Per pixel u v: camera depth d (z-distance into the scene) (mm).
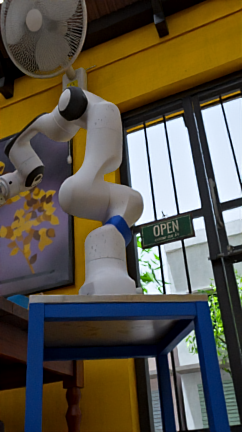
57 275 1935
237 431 1487
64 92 1318
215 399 821
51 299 862
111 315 868
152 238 1895
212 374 843
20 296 1403
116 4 2452
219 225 1819
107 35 2485
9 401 1790
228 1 2259
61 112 1324
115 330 1062
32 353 806
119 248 1106
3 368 1648
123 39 2472
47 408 1709
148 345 1206
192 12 2334
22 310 1195
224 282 1711
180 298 910
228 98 2590
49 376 1556
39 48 2224
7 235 2163
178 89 2217
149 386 1690
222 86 2158
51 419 1683
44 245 2039
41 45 2214
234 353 1584
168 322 1034
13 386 1598
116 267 1063
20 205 2214
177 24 2342
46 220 2100
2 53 2706
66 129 1461
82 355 1162
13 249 2107
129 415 1569
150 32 2404
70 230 2010
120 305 882
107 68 2422
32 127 1549
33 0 2173
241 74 2116
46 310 852
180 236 1843
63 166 2208
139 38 2420
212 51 2156
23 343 1259
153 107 2258
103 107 1261
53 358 1147
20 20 2230
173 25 2352
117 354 1179
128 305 885
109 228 1119
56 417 1678
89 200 1147
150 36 2390
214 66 2109
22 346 1251
